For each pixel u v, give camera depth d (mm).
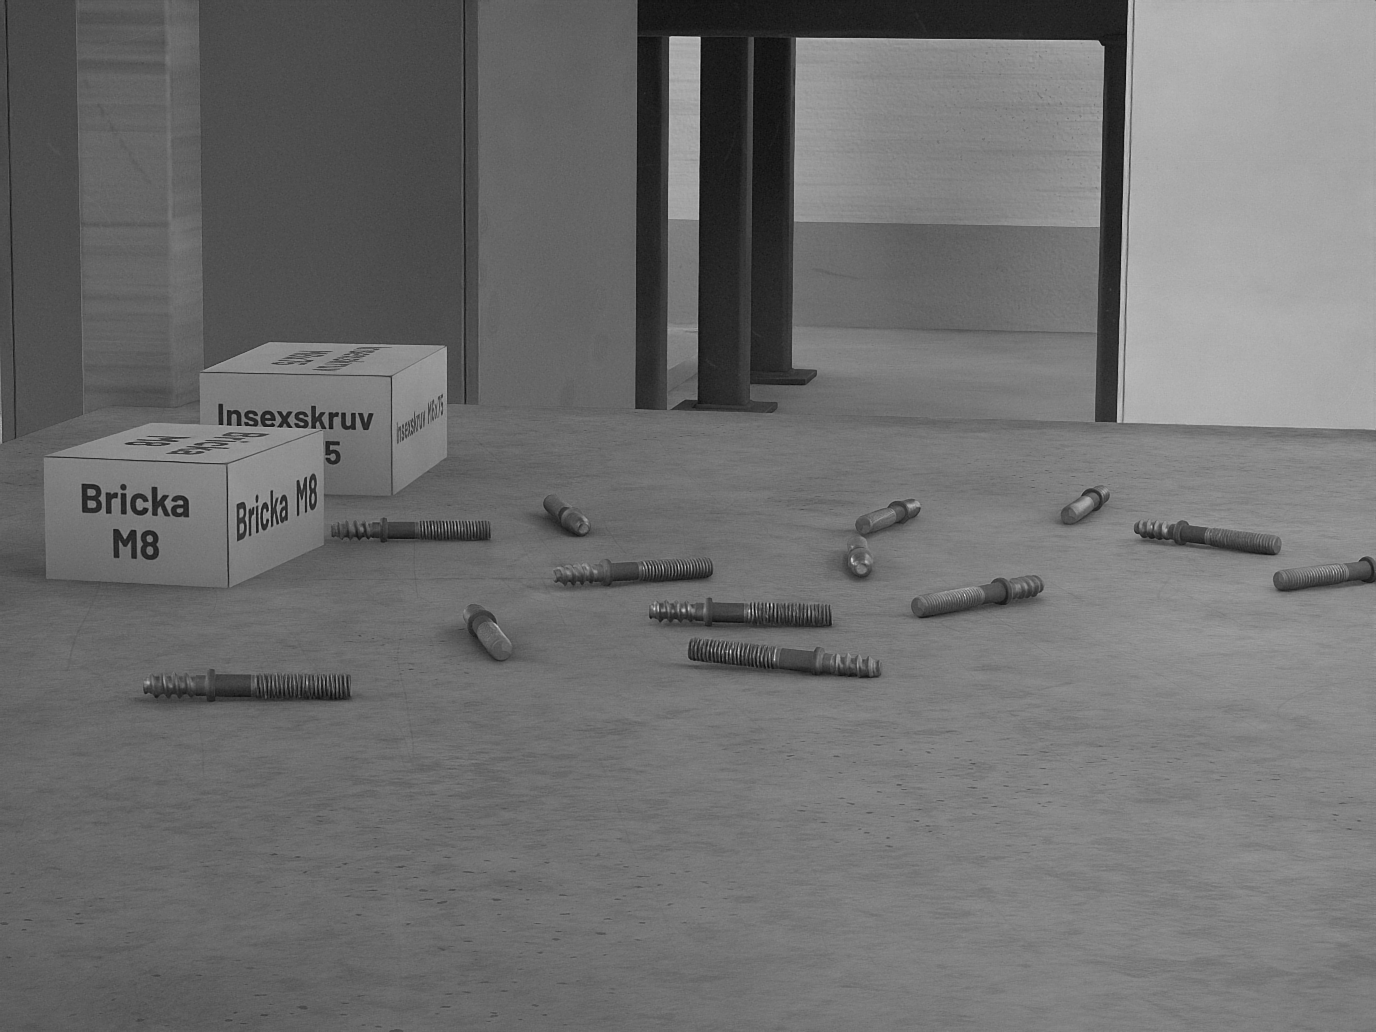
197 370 1410
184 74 1381
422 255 1678
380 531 1048
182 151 1381
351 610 934
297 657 868
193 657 867
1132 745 773
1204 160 1750
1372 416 1743
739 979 587
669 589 971
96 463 972
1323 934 618
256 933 614
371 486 1148
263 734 778
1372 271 1733
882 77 3590
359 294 1692
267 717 796
